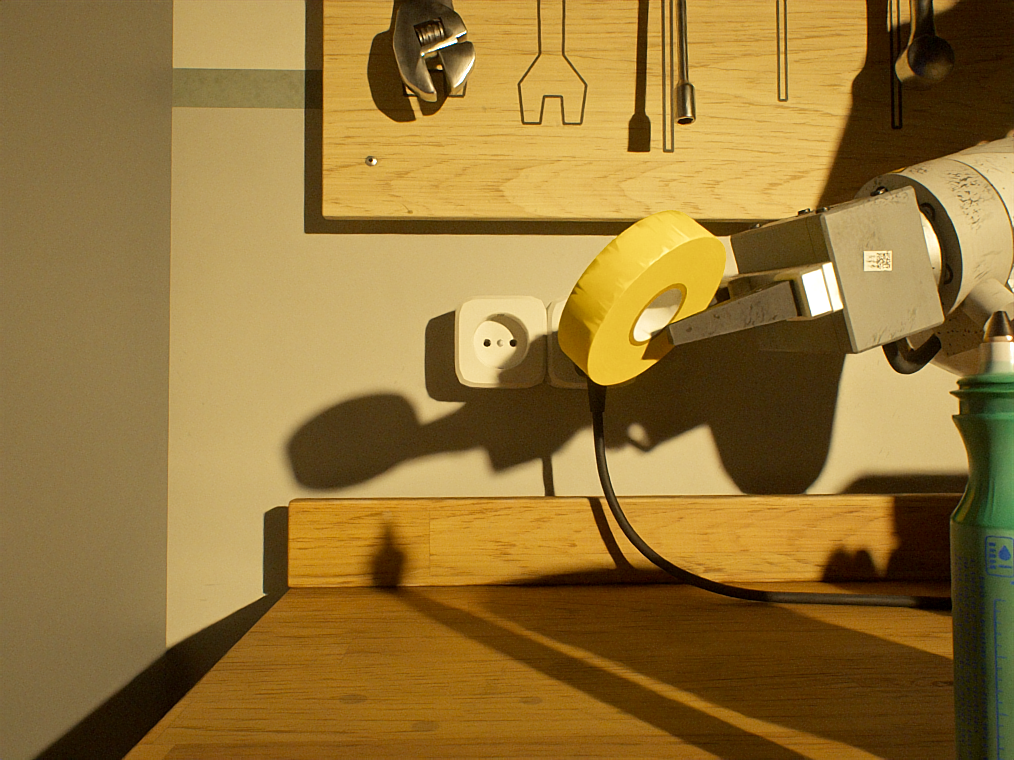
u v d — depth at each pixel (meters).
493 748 0.292
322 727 0.311
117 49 0.493
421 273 0.609
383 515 0.554
